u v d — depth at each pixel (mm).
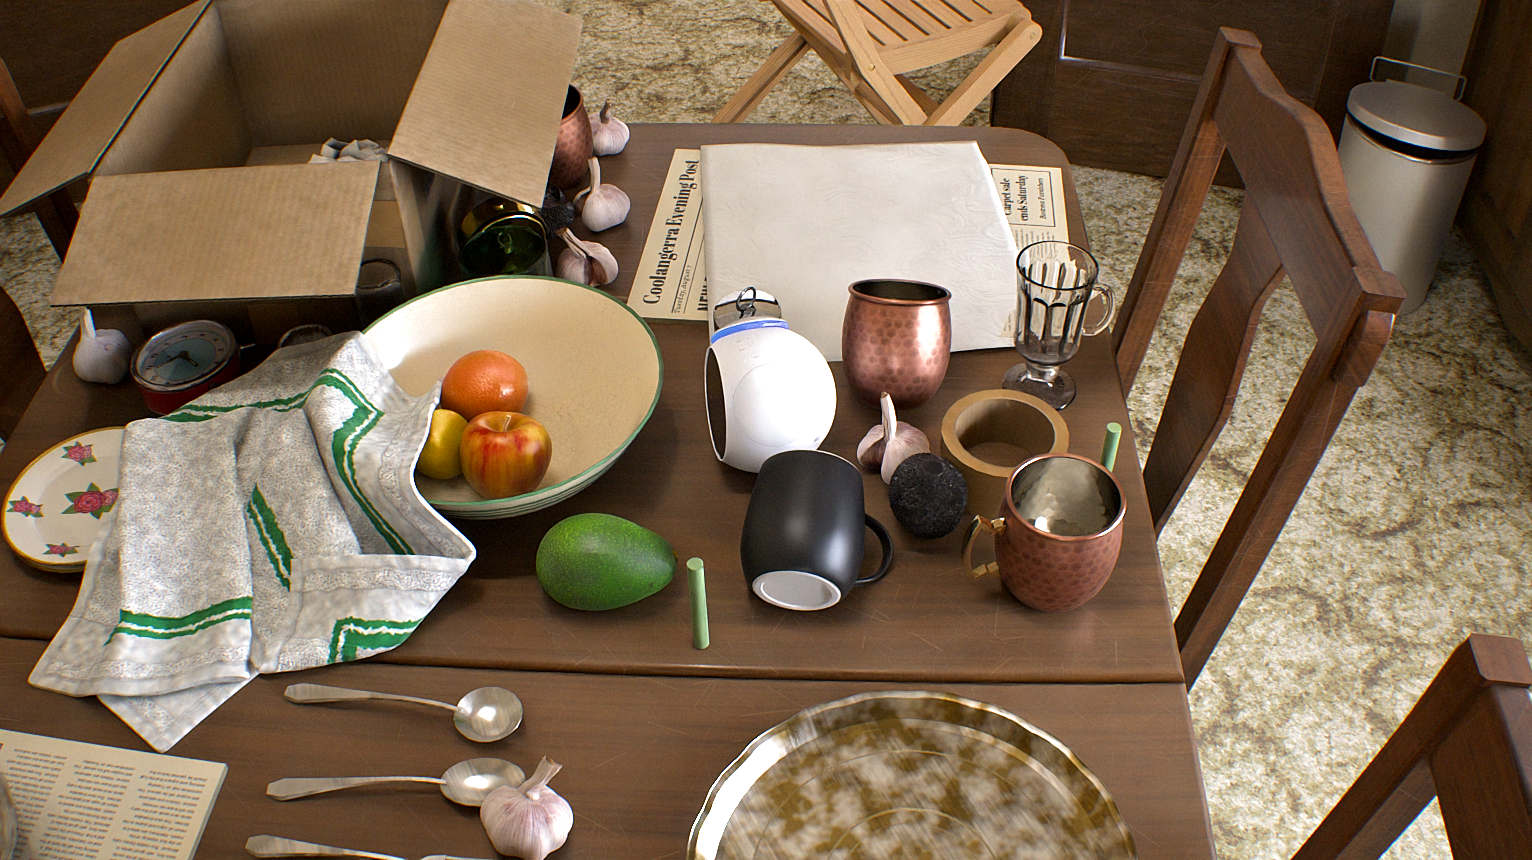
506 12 1331
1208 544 2022
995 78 2398
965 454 1028
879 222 1329
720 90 3079
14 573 1012
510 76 1248
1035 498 990
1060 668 935
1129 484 1067
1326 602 1928
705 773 878
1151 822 840
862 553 954
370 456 970
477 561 1020
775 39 3266
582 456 1081
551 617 979
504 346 1153
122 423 1144
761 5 3412
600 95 3076
